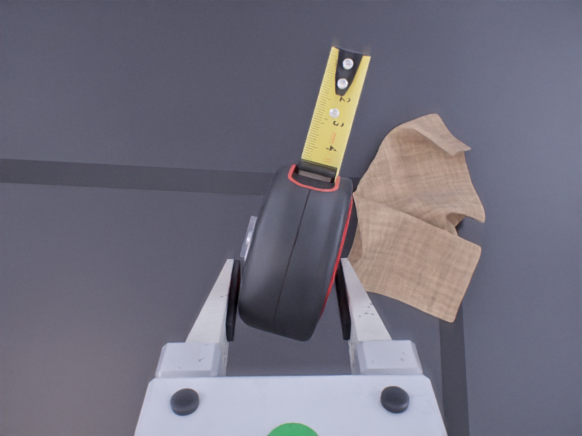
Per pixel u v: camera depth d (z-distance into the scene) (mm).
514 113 447
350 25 452
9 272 387
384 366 121
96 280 391
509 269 418
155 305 390
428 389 108
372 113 437
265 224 144
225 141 421
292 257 141
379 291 405
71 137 412
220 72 434
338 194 151
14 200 398
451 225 400
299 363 390
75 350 379
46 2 434
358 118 435
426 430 99
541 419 396
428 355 399
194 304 393
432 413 102
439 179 426
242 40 441
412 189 421
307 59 442
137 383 378
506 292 414
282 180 152
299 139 427
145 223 402
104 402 374
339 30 451
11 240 392
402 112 439
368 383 109
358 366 126
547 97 453
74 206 401
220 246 403
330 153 193
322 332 396
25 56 423
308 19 450
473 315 408
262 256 143
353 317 142
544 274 420
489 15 466
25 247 392
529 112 449
